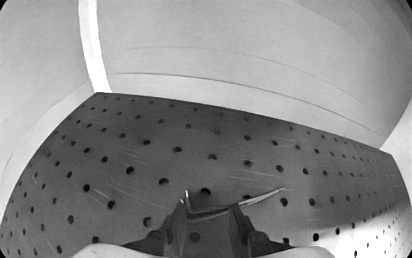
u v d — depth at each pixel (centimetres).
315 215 11.2
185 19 52.2
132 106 25.4
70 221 8.0
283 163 17.6
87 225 8.4
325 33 38.3
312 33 41.7
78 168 13.3
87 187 12.3
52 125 47.7
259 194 14.1
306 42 45.8
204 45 61.3
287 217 11.6
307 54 50.0
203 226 11.2
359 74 41.4
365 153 19.5
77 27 43.1
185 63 69.6
